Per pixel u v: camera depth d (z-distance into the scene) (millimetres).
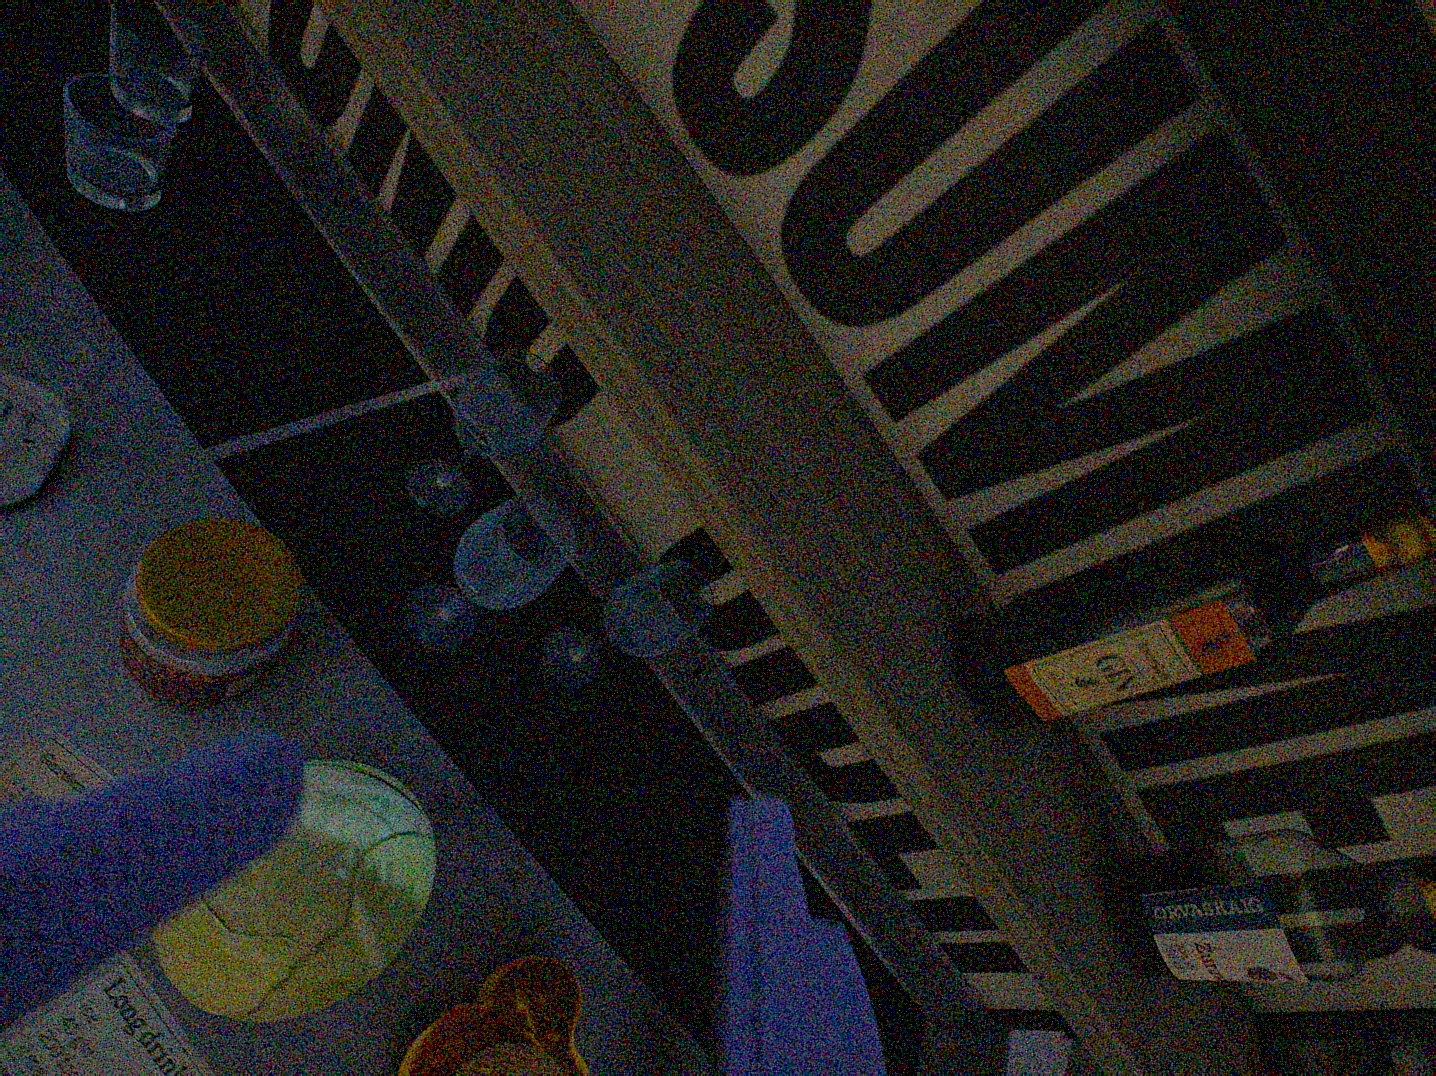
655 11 452
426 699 564
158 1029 357
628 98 465
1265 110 287
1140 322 401
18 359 450
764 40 428
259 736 119
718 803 743
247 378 568
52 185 511
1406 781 438
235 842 109
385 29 300
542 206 326
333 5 307
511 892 543
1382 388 353
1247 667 461
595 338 325
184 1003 372
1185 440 418
